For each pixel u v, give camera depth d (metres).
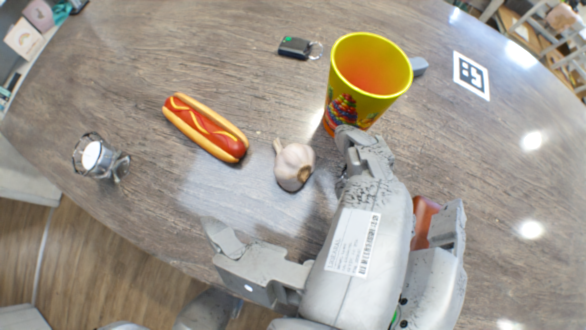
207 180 0.289
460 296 0.111
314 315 0.074
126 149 0.300
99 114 0.317
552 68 0.853
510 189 0.289
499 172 0.296
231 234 0.130
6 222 0.997
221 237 0.128
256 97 0.321
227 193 0.286
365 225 0.089
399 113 0.318
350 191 0.108
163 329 0.914
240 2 0.380
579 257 0.248
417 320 0.105
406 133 0.309
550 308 0.227
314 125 0.310
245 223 0.276
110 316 0.908
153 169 0.292
